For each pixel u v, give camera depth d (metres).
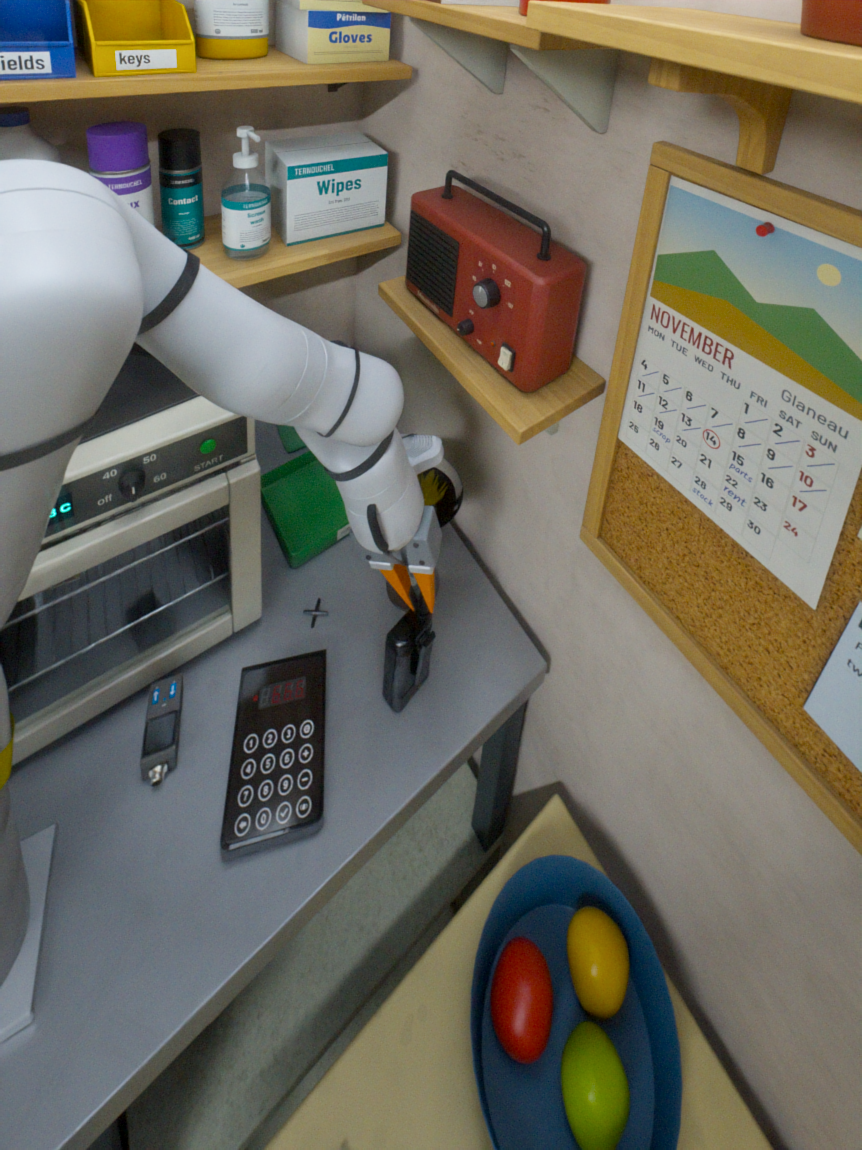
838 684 0.429
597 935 0.572
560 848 0.665
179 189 0.764
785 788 0.488
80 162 0.769
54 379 0.243
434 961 0.582
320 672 0.652
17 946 0.465
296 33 0.784
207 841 0.543
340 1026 0.664
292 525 0.844
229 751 0.605
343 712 0.645
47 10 0.688
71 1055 0.434
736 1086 0.558
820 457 0.427
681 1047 0.549
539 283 0.536
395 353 1.010
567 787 0.729
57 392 0.248
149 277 0.337
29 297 0.222
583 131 0.605
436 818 0.832
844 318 0.406
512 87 0.691
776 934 0.508
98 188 0.292
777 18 0.436
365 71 0.783
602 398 0.618
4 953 0.451
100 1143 0.457
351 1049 0.531
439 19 0.504
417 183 0.894
